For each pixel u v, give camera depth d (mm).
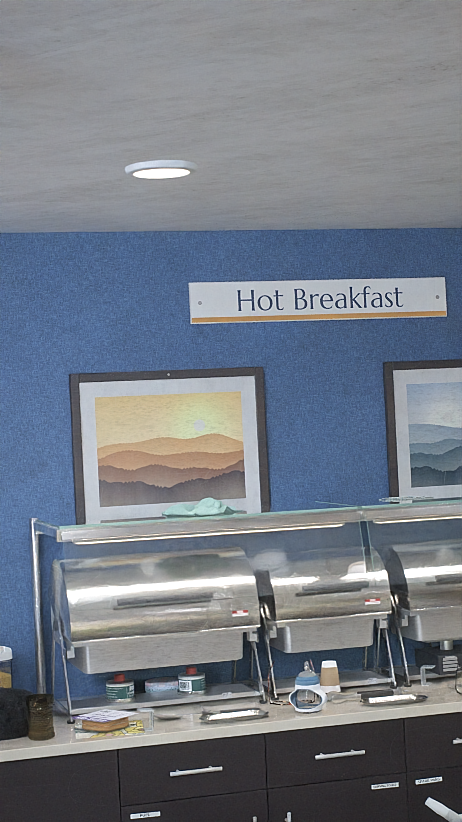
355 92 2997
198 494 4948
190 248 4974
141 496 4894
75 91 2869
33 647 4797
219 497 4967
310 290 5066
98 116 3106
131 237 4919
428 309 5184
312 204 4511
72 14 2342
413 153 3724
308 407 5075
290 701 4399
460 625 4795
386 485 5146
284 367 5055
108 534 4325
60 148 3433
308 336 5081
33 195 4087
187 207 4447
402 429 5155
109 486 4866
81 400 4848
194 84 2859
